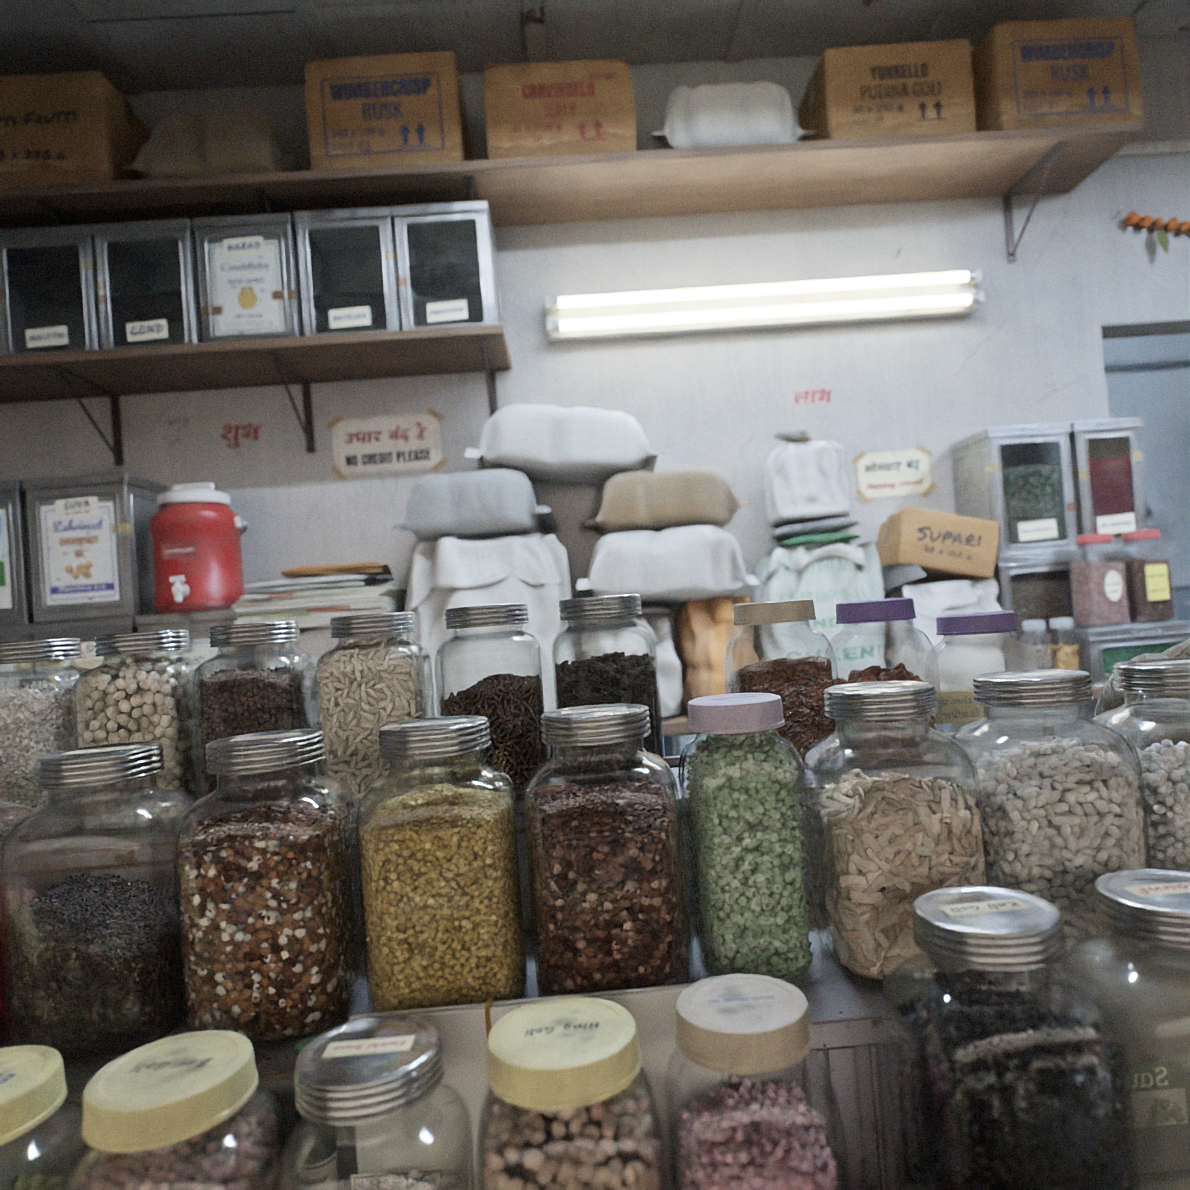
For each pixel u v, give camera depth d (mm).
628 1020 491
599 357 2443
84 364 2107
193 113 2139
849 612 876
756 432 2454
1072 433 2266
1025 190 2464
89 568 2093
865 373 2469
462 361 2318
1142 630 2094
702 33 2352
